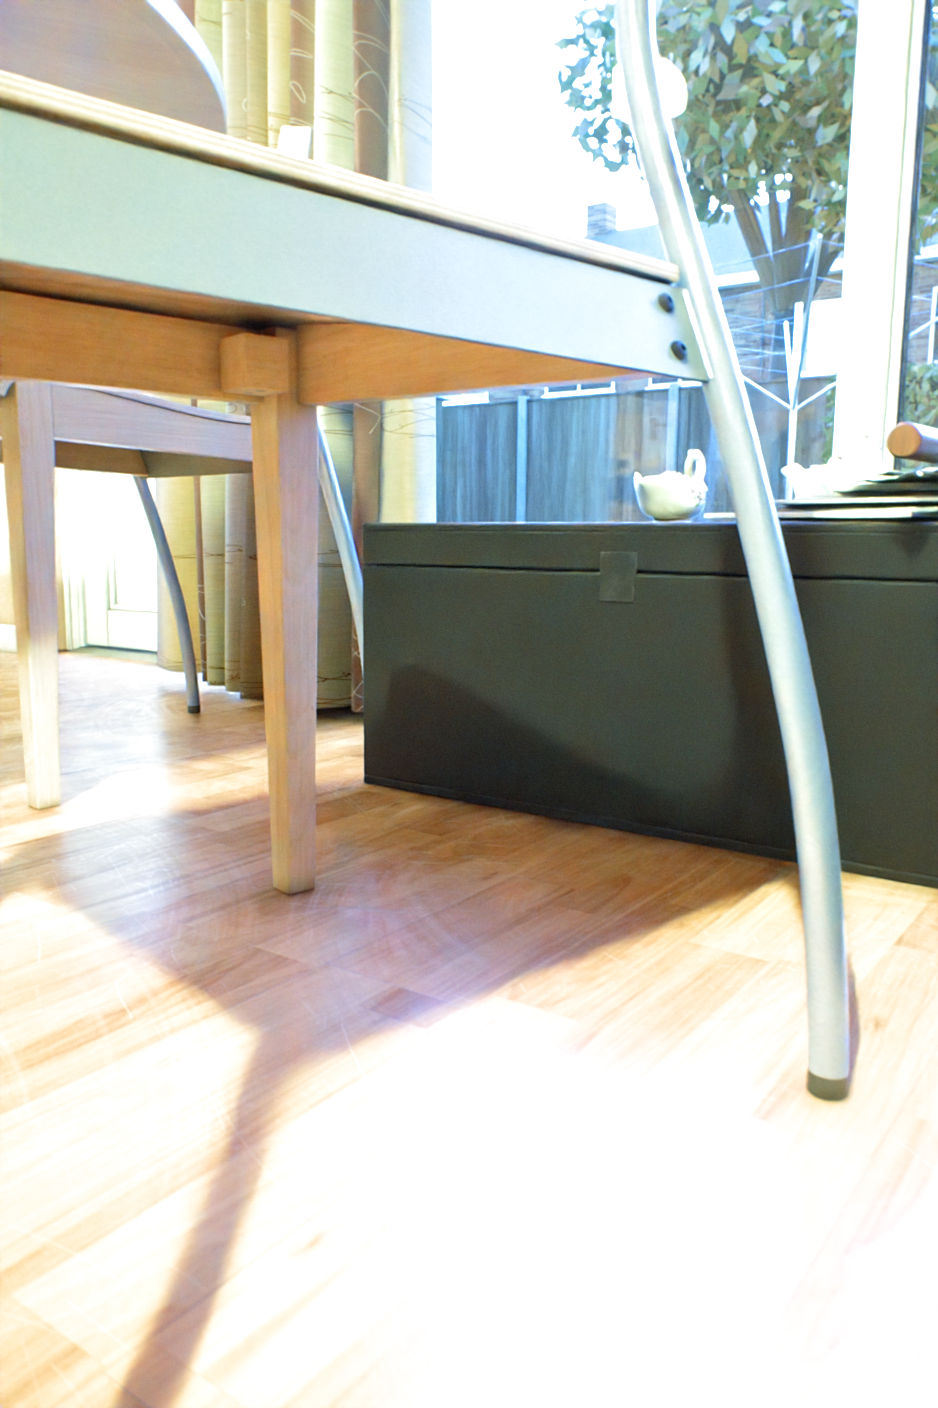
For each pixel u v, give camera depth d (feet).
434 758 4.091
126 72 3.232
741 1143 1.774
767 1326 1.363
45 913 2.821
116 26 2.939
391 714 4.192
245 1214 1.579
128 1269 1.460
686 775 3.479
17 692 6.711
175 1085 1.947
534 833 3.615
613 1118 1.847
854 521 3.411
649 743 3.545
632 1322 1.368
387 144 5.625
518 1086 1.953
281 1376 1.276
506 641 3.833
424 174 5.516
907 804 3.081
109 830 3.613
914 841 3.081
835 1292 1.425
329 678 5.793
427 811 3.892
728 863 3.298
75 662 8.285
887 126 4.954
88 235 1.179
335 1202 1.609
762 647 3.279
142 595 8.734
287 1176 1.674
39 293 2.377
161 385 2.561
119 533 8.816
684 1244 1.520
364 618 4.216
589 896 2.986
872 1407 1.237
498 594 3.829
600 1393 1.254
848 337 5.166
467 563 3.893
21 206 1.134
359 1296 1.411
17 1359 1.299
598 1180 1.669
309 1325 1.359
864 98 4.997
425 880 3.114
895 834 3.110
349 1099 1.903
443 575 3.964
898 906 2.923
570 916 2.828
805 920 1.908
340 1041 2.121
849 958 2.559
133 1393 1.249
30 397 3.685
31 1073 1.987
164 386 2.566
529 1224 1.561
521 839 3.542
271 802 2.980
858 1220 1.576
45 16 2.885
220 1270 1.459
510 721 3.863
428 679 4.063
